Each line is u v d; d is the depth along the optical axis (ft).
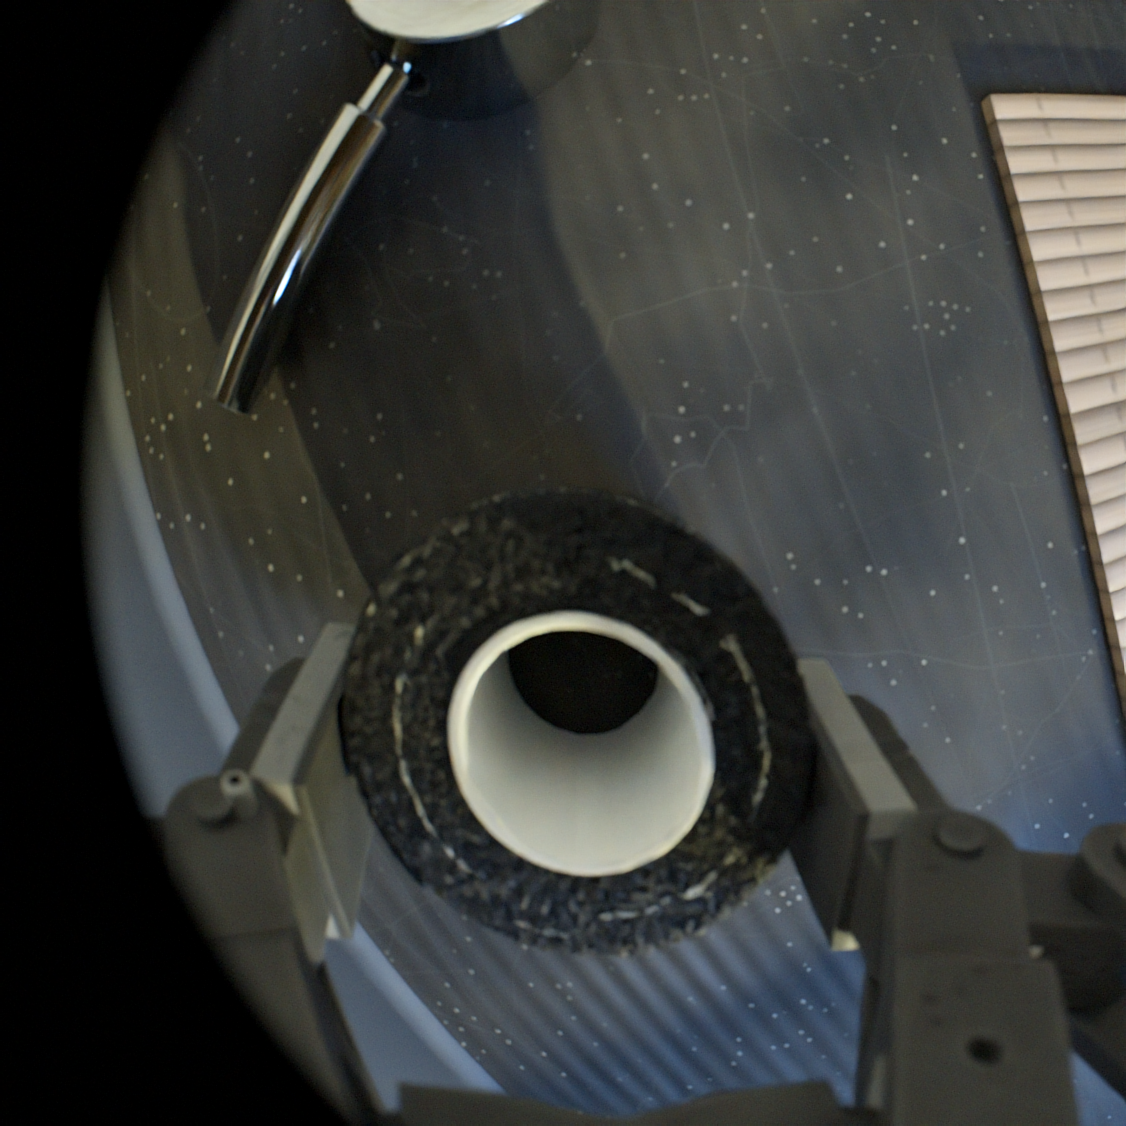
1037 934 0.231
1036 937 0.232
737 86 0.427
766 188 0.437
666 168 0.410
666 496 0.414
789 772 0.278
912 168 0.479
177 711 0.241
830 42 0.452
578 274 0.389
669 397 0.415
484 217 0.362
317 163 0.268
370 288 0.332
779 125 0.440
